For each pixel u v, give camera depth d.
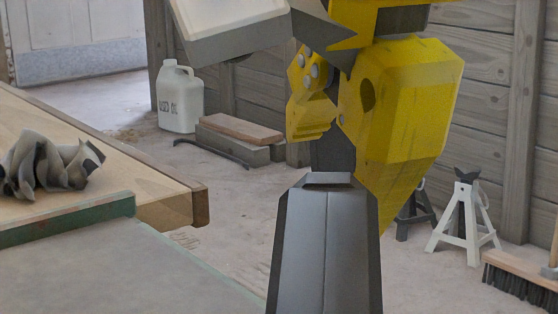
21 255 0.550
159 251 0.551
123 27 5.528
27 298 0.490
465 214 2.588
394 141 0.289
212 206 3.118
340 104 0.310
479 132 2.791
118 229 0.589
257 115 3.926
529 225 2.697
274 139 3.601
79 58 5.386
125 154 0.885
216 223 2.954
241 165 3.587
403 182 0.312
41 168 0.762
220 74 4.051
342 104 0.309
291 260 0.251
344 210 0.271
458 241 2.597
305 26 0.267
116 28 5.498
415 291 2.412
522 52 2.524
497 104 2.700
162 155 3.755
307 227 0.264
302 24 0.266
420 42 0.296
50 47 5.242
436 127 0.293
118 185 0.781
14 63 5.123
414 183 0.316
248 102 3.980
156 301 0.482
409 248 2.705
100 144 0.914
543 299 2.319
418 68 0.280
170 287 0.499
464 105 2.821
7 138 0.947
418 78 0.280
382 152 0.292
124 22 5.524
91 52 5.429
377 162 0.301
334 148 2.990
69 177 0.767
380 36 0.296
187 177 0.802
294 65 0.340
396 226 2.887
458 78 0.285
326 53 0.283
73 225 0.591
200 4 0.256
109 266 0.530
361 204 0.273
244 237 2.826
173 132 4.122
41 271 0.525
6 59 5.088
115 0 5.444
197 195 0.773
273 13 0.252
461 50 2.780
